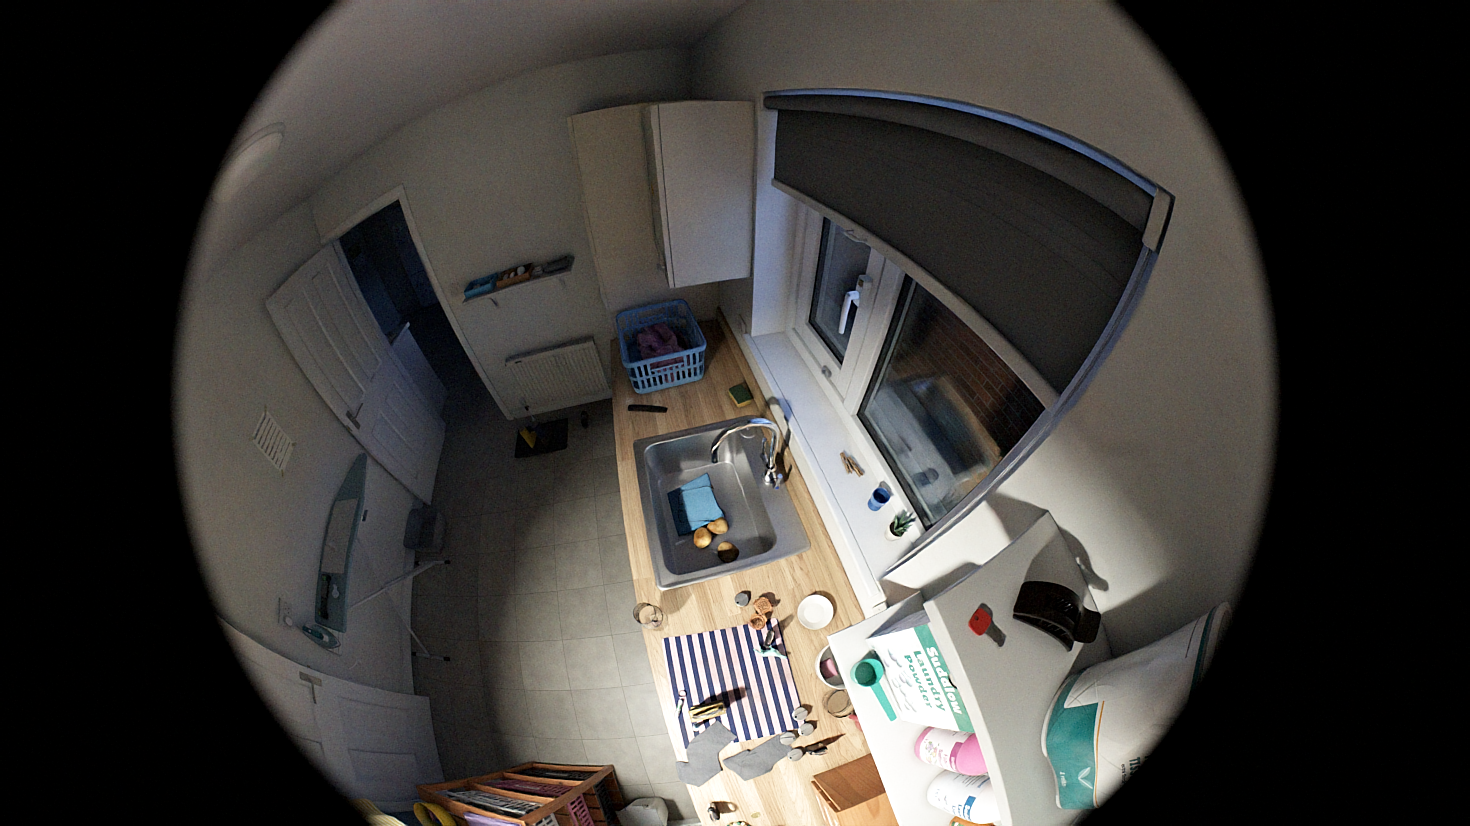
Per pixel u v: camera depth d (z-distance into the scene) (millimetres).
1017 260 296
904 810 207
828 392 1127
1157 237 89
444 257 1503
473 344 1984
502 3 263
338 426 1178
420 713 784
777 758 553
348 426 1210
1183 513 80
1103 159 130
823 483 915
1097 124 96
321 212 812
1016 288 311
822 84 466
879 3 234
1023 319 312
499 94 1004
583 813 531
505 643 1366
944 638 207
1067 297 240
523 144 1263
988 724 130
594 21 573
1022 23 89
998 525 350
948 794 179
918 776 260
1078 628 142
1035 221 251
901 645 371
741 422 920
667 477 1453
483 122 1077
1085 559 201
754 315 1301
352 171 808
